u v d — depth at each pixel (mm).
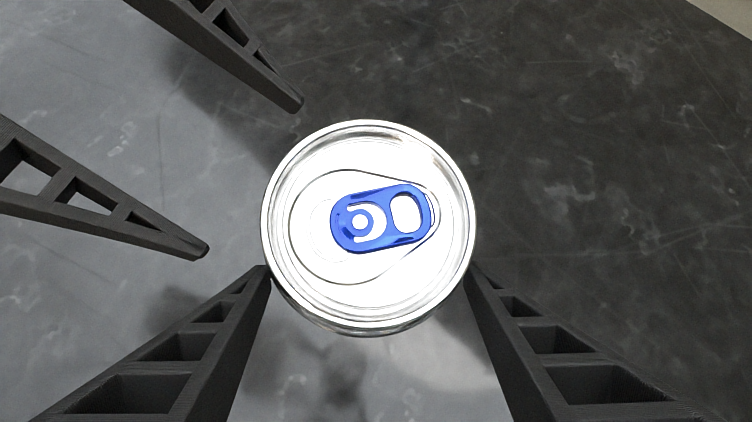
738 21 708
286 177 123
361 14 589
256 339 410
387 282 116
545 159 515
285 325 417
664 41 612
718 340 441
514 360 87
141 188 463
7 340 392
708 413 68
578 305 446
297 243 118
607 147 529
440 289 116
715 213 503
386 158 125
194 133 495
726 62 605
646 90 572
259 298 117
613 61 588
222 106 512
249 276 122
